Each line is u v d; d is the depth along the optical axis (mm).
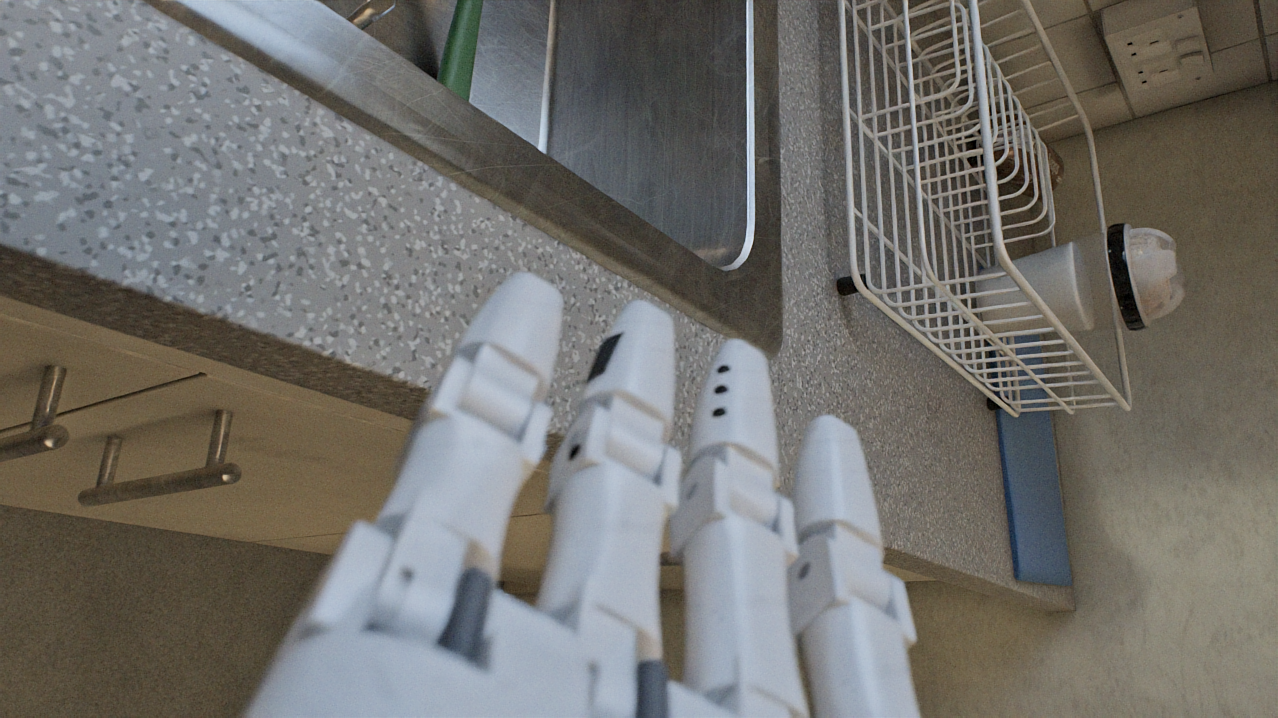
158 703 1138
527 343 130
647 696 90
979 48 650
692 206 626
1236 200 1146
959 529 824
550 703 77
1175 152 1204
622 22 716
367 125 353
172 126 291
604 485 117
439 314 368
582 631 95
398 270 355
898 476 730
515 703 75
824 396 645
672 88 668
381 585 84
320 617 75
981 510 884
